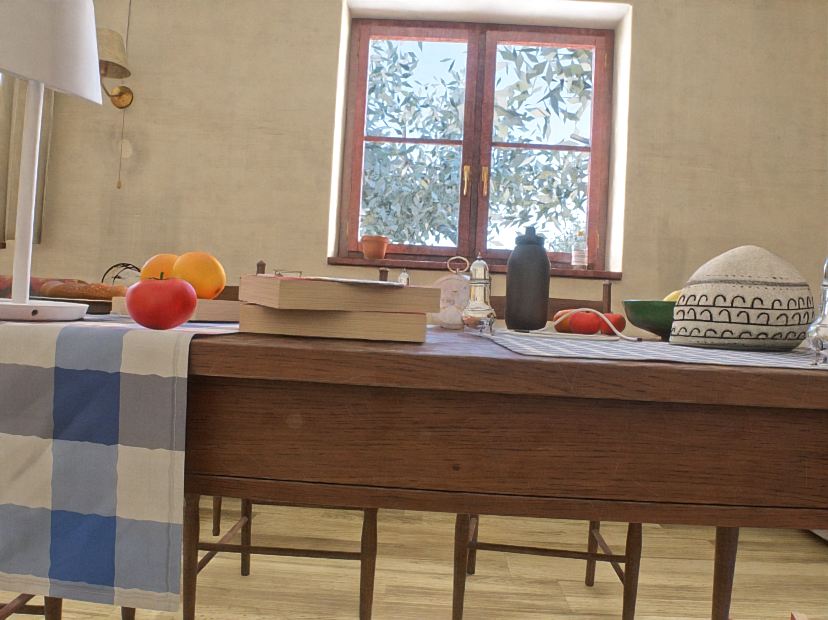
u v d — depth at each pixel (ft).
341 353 1.464
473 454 1.571
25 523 1.472
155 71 7.914
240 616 4.596
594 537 5.404
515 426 1.568
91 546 1.467
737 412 1.549
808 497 1.542
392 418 1.578
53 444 1.470
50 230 7.962
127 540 1.463
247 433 1.591
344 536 6.386
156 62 7.913
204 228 7.894
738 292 2.475
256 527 6.486
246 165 7.870
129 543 1.463
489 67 8.405
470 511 1.575
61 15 1.751
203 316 2.311
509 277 3.660
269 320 1.786
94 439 1.466
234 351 1.473
